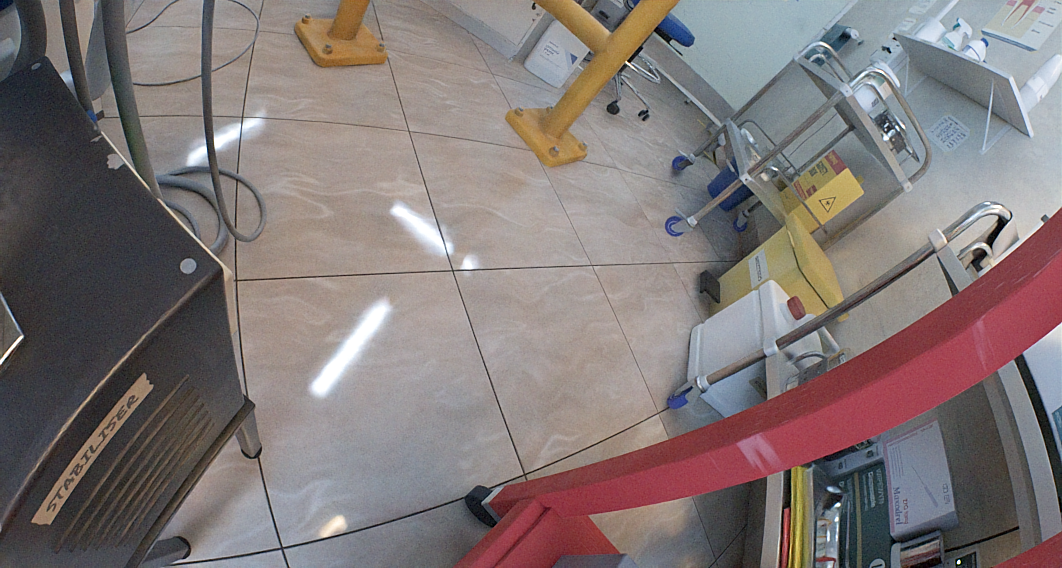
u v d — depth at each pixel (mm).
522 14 1350
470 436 644
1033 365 237
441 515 548
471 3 1380
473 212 926
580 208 1168
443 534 532
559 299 922
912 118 766
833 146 1506
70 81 224
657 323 1076
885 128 902
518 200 1035
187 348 143
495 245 906
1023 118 447
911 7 1213
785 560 419
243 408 292
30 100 101
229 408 252
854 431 184
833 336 1008
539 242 990
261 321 557
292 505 449
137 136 242
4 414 60
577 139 1407
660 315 1103
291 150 746
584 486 363
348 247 709
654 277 1189
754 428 239
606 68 1035
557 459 702
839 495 475
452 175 956
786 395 241
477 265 848
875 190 1120
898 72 1208
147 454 146
